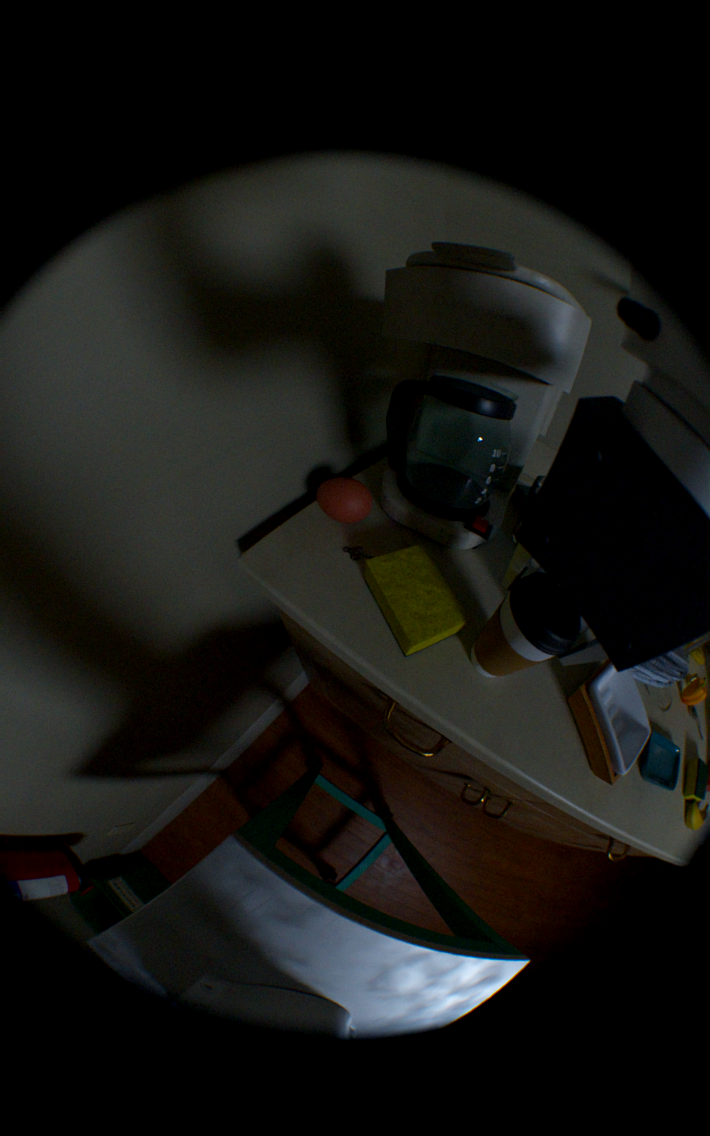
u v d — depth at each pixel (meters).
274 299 0.150
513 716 0.192
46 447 0.091
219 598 0.384
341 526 0.326
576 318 0.055
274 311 0.163
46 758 0.166
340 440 0.395
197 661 0.415
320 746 0.930
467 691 0.209
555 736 0.174
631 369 0.126
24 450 0.073
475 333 0.113
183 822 0.684
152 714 0.369
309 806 0.787
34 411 0.064
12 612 0.110
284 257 0.109
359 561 0.293
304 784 0.459
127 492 0.183
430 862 0.621
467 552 0.305
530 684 0.208
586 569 0.077
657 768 0.101
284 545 0.307
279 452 0.315
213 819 0.717
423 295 0.108
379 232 0.112
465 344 0.125
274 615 0.558
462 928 0.111
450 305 0.104
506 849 0.594
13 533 0.093
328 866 0.634
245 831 0.155
